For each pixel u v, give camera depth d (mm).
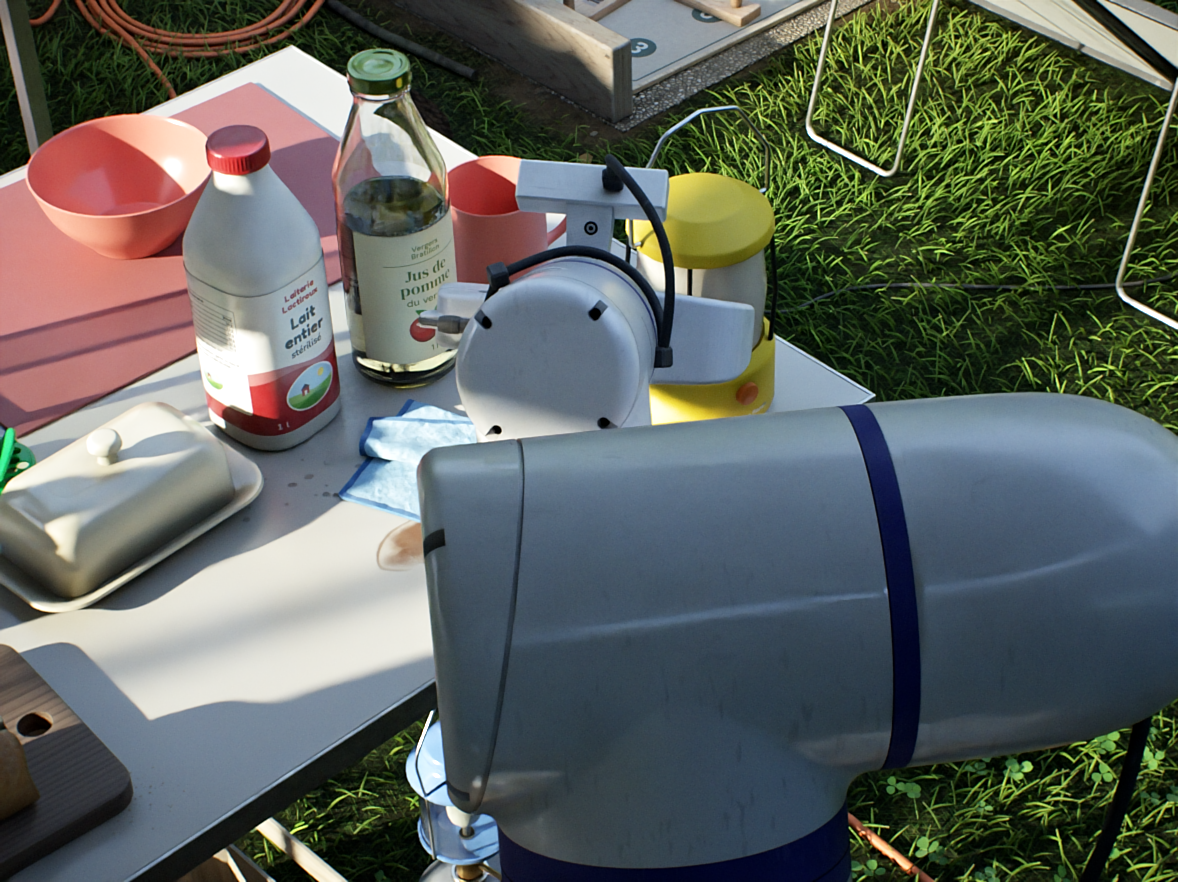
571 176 1453
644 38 3508
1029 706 762
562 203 1453
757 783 758
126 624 1600
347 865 2339
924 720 761
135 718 1534
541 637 737
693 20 3544
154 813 1473
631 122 3353
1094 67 3434
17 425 1759
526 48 3422
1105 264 3071
